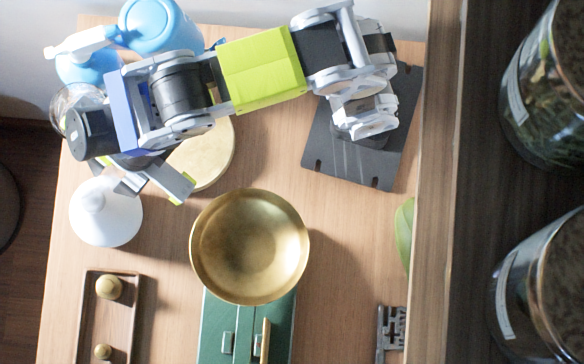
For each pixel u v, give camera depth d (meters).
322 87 1.117
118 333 1.474
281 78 1.113
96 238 1.429
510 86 0.775
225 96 1.115
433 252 1.124
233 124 1.525
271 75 1.114
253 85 1.113
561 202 0.829
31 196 2.421
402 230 1.451
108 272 1.482
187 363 1.472
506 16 0.853
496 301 0.758
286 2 1.490
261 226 1.376
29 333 2.372
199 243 1.356
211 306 1.433
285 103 1.530
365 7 1.483
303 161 1.507
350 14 1.124
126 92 1.131
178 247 1.498
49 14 1.634
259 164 1.516
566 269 0.631
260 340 1.384
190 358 1.473
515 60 0.767
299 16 1.123
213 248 1.366
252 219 1.376
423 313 1.114
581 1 0.657
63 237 1.500
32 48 1.827
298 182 1.512
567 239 0.634
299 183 1.511
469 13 0.854
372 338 1.477
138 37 1.337
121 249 1.497
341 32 1.168
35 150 2.438
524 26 0.852
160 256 1.496
